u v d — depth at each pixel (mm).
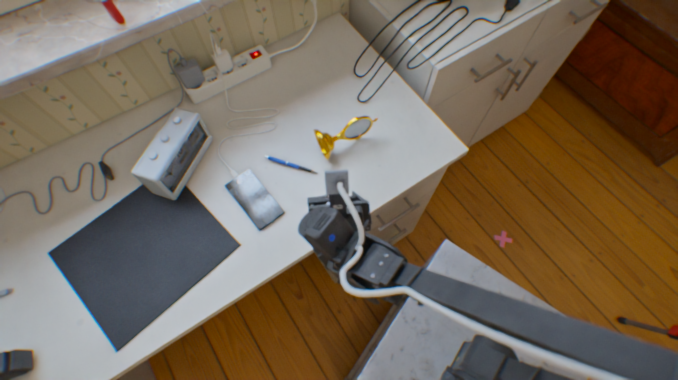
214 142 927
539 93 1662
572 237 1598
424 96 1040
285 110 967
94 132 938
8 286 781
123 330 741
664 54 1465
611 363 274
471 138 1599
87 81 849
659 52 1476
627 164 1745
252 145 923
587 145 1788
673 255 1566
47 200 861
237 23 952
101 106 917
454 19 991
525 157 1762
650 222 1627
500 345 551
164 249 809
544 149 1780
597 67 1707
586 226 1619
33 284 782
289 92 992
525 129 1827
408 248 1578
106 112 937
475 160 1755
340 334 1436
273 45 1061
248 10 941
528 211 1648
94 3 727
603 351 282
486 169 1735
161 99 981
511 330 334
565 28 1209
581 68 1773
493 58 1063
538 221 1628
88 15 713
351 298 1492
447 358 712
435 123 950
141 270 790
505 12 989
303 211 850
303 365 1391
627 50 1566
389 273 464
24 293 775
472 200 1670
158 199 858
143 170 769
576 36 1336
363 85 1001
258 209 843
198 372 1382
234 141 928
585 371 271
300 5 1021
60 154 912
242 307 1478
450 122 1281
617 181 1709
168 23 727
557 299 1491
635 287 1512
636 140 1738
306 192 870
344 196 494
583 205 1662
